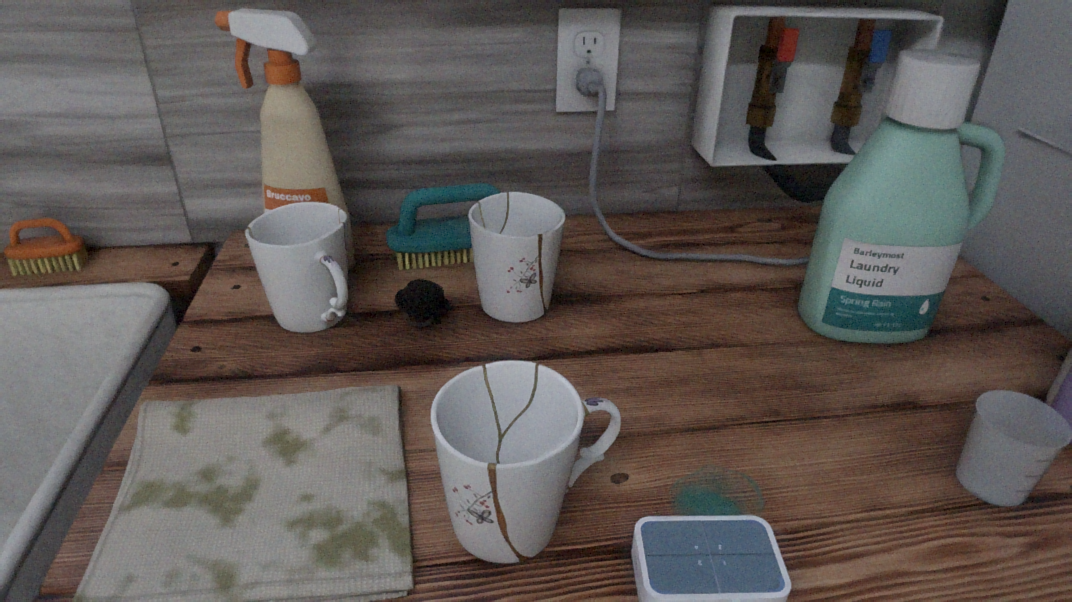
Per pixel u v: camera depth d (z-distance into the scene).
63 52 0.696
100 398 0.577
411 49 0.745
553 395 0.434
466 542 0.422
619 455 0.510
